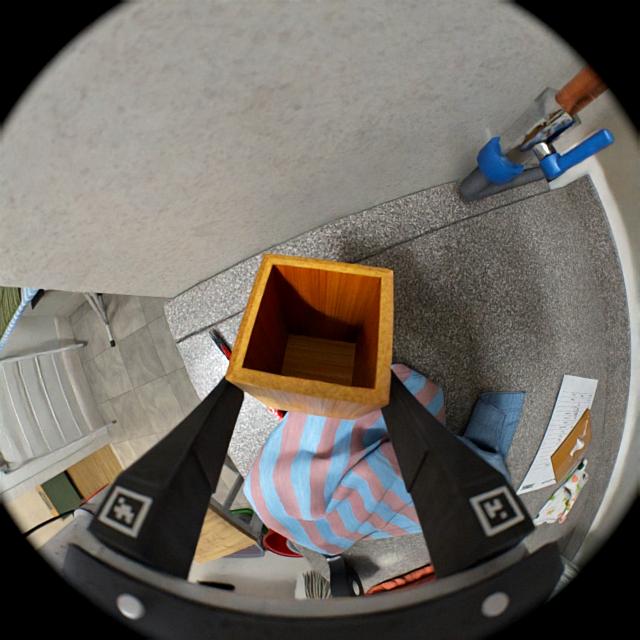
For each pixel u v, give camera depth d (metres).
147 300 1.179
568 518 0.236
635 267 0.144
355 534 0.243
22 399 0.625
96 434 1.091
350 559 0.253
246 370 0.102
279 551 0.926
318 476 0.219
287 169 0.129
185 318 0.254
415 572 0.241
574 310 0.237
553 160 0.078
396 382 0.107
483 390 0.245
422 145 0.146
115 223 0.095
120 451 1.207
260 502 0.227
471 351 0.245
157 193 0.095
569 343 0.238
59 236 0.072
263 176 0.126
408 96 0.089
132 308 1.184
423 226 0.245
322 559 0.254
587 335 0.236
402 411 0.090
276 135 0.096
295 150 0.113
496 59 0.055
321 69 0.063
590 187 0.180
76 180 0.055
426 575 0.231
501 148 0.109
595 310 0.235
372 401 0.096
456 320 0.245
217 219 0.150
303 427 0.230
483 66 0.063
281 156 0.114
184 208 0.119
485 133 0.140
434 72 0.071
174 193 0.102
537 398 0.241
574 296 0.237
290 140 0.103
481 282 0.243
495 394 0.240
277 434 0.232
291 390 0.098
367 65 0.065
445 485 0.052
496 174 0.126
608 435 0.213
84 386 1.166
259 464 0.230
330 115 0.093
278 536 1.029
